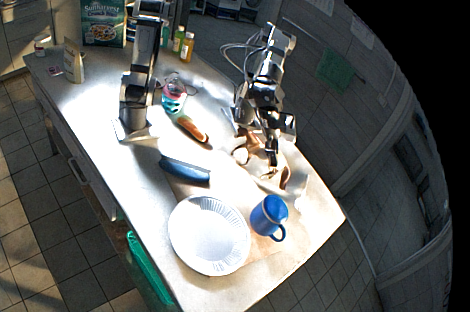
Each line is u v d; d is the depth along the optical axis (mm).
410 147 1880
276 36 401
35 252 1484
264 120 521
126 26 959
